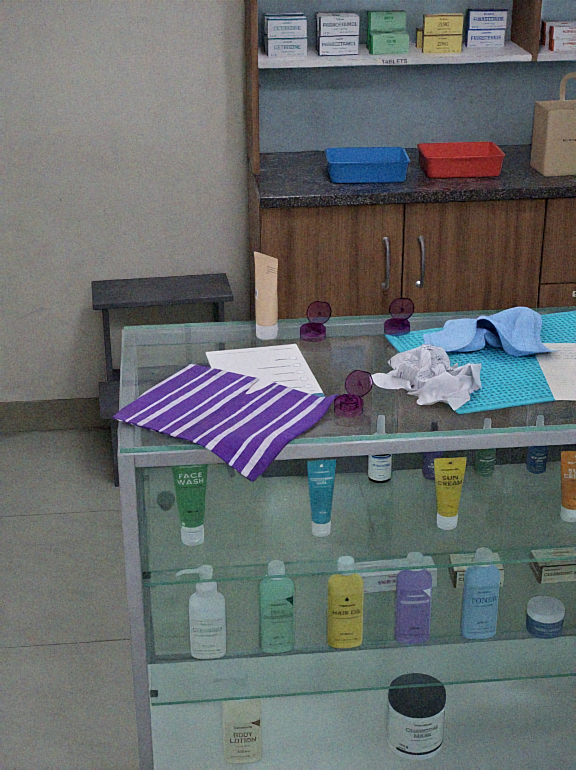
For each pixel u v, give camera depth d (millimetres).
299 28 3348
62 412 3937
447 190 3291
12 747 2641
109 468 3730
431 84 3613
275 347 2039
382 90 3606
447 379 1843
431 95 3626
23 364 3867
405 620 2061
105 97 3553
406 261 3381
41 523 3451
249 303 3858
